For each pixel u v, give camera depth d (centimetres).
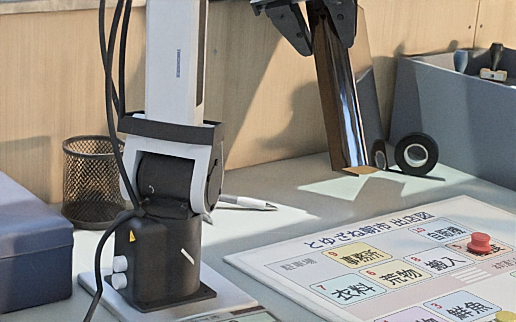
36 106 126.8
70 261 104.4
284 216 133.3
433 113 160.0
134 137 102.2
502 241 128.7
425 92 160.6
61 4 123.7
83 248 118.7
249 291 110.8
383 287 112.8
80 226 124.0
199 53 98.3
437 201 143.3
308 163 155.7
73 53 128.1
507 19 184.0
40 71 125.8
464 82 154.4
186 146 100.4
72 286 108.8
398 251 123.1
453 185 150.6
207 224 128.7
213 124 103.7
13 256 100.2
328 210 136.7
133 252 101.8
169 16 96.2
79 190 130.2
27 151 127.8
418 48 170.5
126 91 134.9
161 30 96.9
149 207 102.9
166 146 101.0
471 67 176.4
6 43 121.8
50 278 103.5
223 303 105.0
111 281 107.2
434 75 158.7
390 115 170.7
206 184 100.5
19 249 100.3
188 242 103.5
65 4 124.0
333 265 117.6
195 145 100.5
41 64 125.6
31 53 124.3
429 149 151.6
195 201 100.8
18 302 102.0
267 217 132.6
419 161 160.8
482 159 153.7
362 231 128.5
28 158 128.2
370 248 123.3
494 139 151.5
